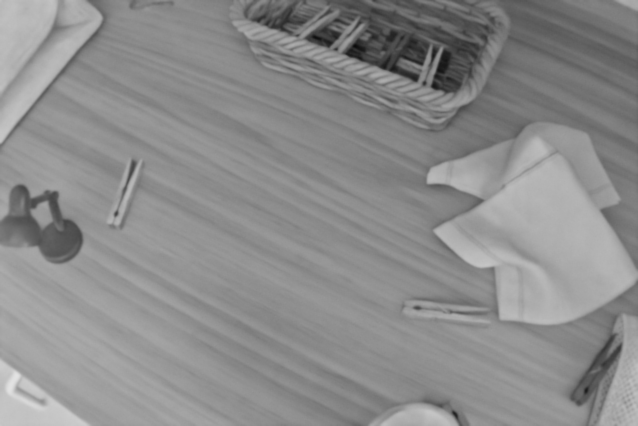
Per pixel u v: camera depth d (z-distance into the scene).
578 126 0.584
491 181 0.541
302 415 0.435
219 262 0.500
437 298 0.486
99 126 0.574
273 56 0.584
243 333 0.468
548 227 0.509
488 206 0.527
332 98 0.594
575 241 0.503
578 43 0.651
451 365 0.456
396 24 0.654
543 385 0.446
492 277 0.496
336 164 0.553
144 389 0.442
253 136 0.568
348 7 0.654
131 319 0.471
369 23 0.627
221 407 0.437
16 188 0.417
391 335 0.469
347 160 0.555
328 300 0.484
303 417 0.434
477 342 0.466
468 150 0.564
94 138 0.566
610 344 0.453
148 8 0.667
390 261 0.503
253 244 0.509
